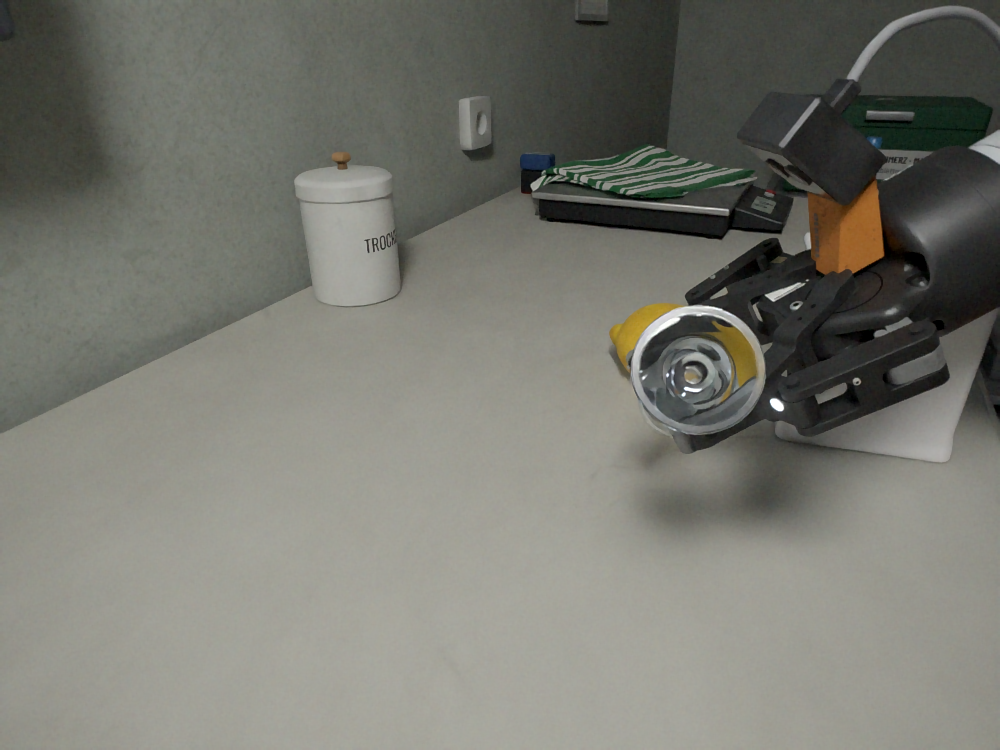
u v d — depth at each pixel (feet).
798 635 1.102
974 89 7.024
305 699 1.010
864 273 0.955
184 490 1.486
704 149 8.442
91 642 1.113
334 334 2.255
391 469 1.544
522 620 1.140
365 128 2.961
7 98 1.660
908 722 0.960
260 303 2.577
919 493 1.432
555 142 5.064
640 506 1.408
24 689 1.034
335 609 1.169
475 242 3.229
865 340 0.921
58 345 1.892
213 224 2.304
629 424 1.704
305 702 1.006
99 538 1.347
